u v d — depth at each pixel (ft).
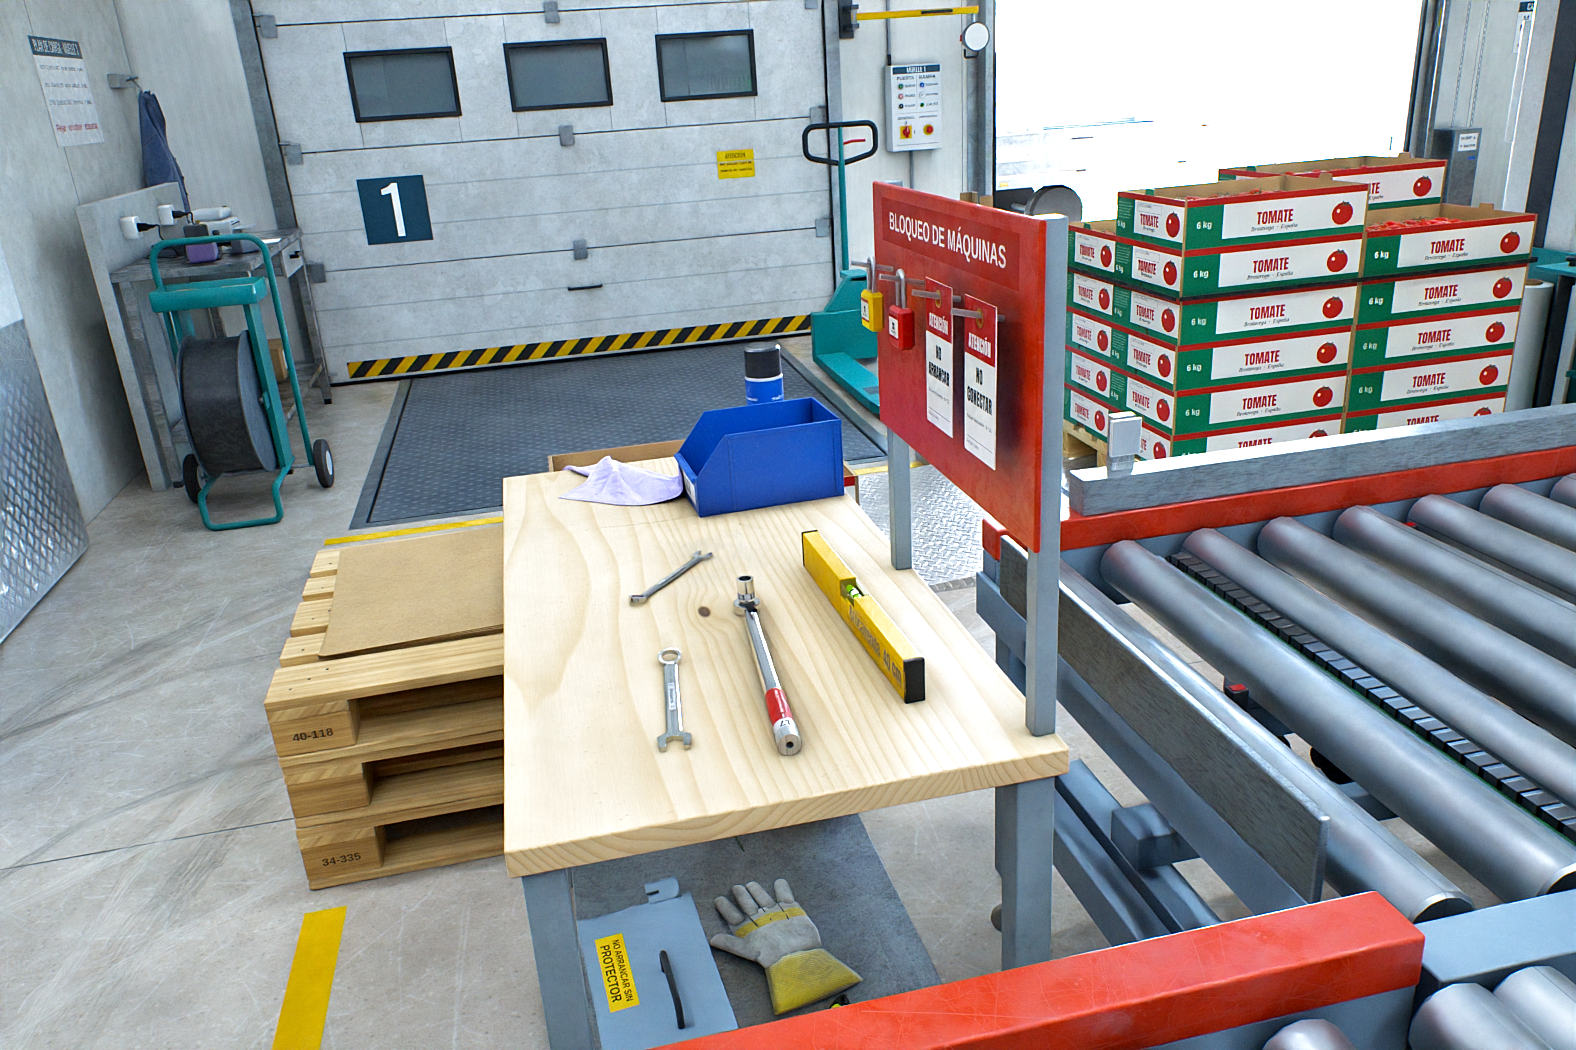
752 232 22.047
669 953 5.469
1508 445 6.550
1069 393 13.891
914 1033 2.907
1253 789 3.895
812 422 6.387
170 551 13.812
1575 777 3.986
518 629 4.778
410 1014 6.580
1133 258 12.011
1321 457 6.302
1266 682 4.809
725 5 20.605
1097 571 6.213
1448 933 3.357
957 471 4.082
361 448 17.435
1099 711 4.980
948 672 4.216
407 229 20.684
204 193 20.028
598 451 8.534
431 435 17.872
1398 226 12.433
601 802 3.584
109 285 15.042
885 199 4.459
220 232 18.188
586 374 21.058
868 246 22.890
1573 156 12.801
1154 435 12.077
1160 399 11.876
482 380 21.118
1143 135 31.221
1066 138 30.797
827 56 21.126
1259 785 3.857
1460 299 11.977
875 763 3.692
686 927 5.626
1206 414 11.766
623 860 6.172
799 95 21.396
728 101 21.158
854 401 18.205
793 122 21.534
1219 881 7.205
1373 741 4.269
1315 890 3.652
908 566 5.104
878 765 3.680
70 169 15.992
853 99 21.883
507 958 6.954
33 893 7.837
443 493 15.211
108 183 17.404
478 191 20.738
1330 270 11.529
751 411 6.271
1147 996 2.976
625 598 5.002
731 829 3.528
